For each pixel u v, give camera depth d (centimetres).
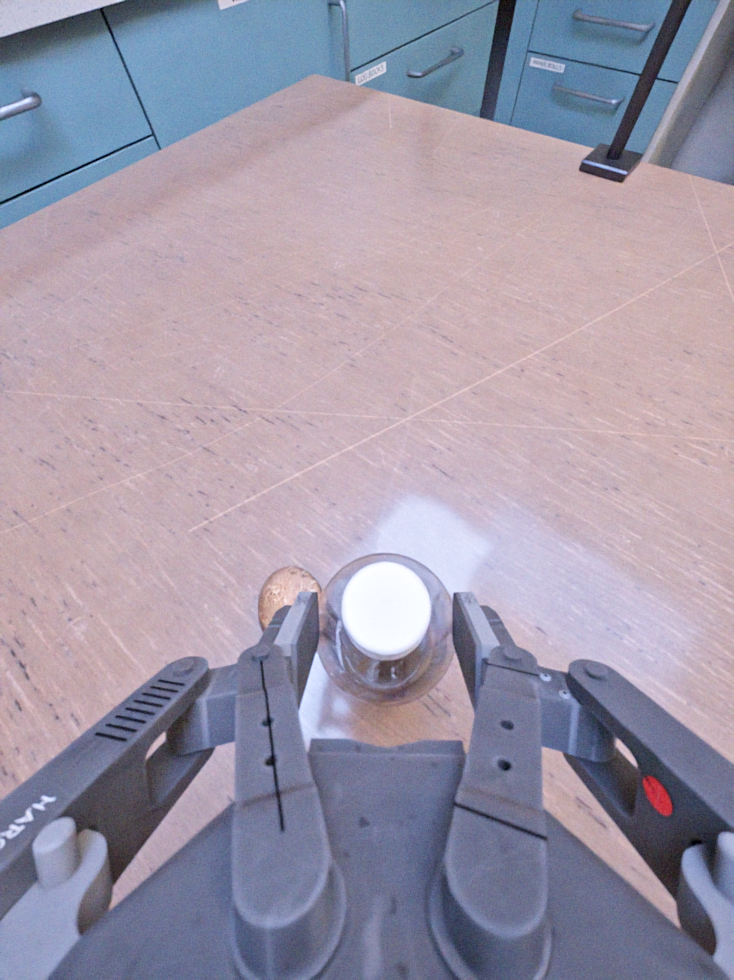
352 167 52.2
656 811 7.1
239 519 28.2
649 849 7.3
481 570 25.9
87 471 30.5
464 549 26.6
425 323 37.4
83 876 5.9
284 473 29.9
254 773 6.2
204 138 57.7
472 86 117.9
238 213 47.6
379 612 12.0
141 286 41.4
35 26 47.2
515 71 119.7
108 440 31.9
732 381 32.9
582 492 28.4
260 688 8.9
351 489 29.1
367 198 48.4
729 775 6.6
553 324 36.8
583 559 26.1
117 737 7.6
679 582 25.2
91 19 51.6
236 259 43.2
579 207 46.1
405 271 41.3
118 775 7.2
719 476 28.7
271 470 30.1
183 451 31.1
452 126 57.2
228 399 33.6
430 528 27.4
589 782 8.8
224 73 66.6
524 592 25.1
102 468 30.6
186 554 27.0
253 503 28.8
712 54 104.2
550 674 10.0
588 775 8.8
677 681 22.5
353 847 5.7
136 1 53.9
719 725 21.4
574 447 30.3
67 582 26.3
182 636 24.5
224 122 60.1
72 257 44.3
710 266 40.2
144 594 25.8
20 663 24.0
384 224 45.6
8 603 25.8
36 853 5.6
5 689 23.3
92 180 60.9
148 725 7.9
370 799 6.4
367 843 5.7
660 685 22.4
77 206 49.5
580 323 36.8
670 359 34.3
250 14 64.8
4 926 5.3
